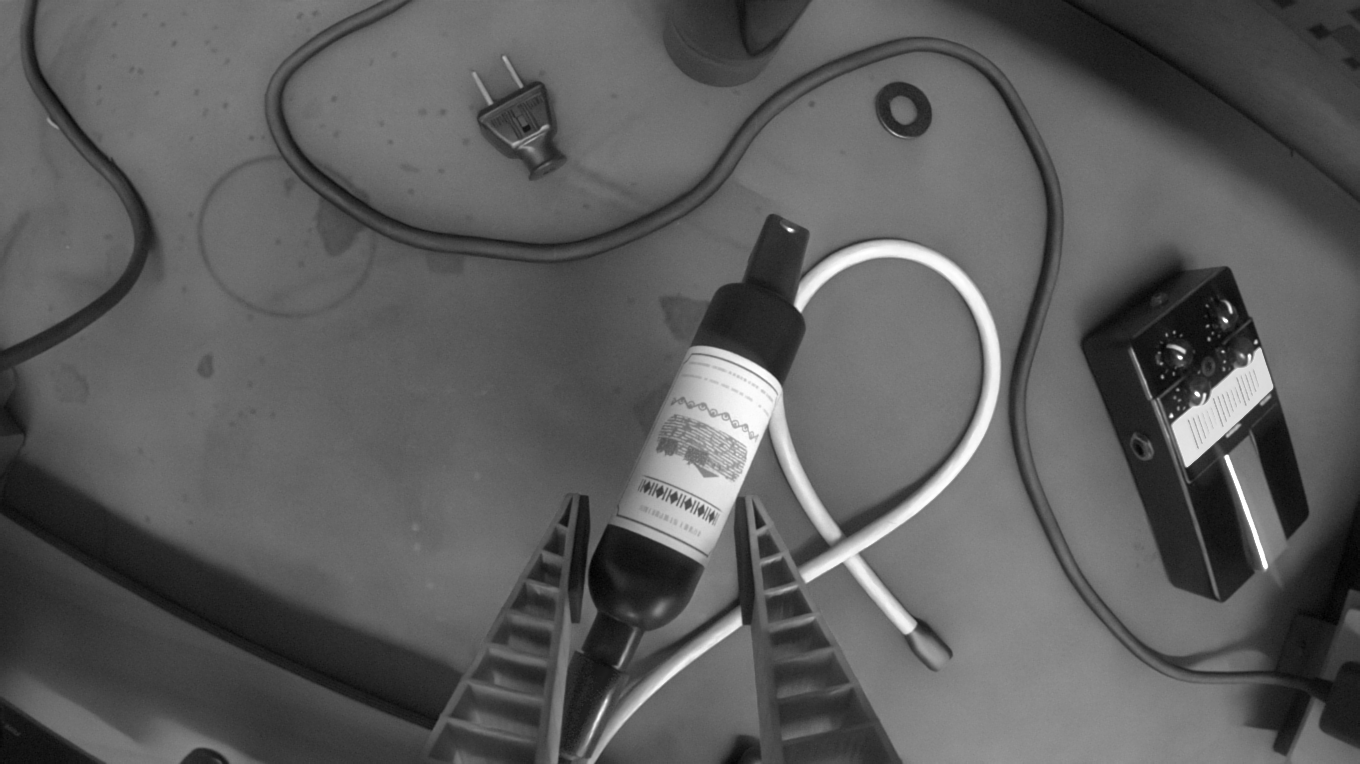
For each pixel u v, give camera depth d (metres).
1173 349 0.292
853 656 0.322
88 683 0.274
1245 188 0.347
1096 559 0.335
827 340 0.321
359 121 0.300
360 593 0.300
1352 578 0.343
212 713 0.281
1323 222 0.354
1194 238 0.342
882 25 0.324
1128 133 0.338
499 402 0.307
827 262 0.314
